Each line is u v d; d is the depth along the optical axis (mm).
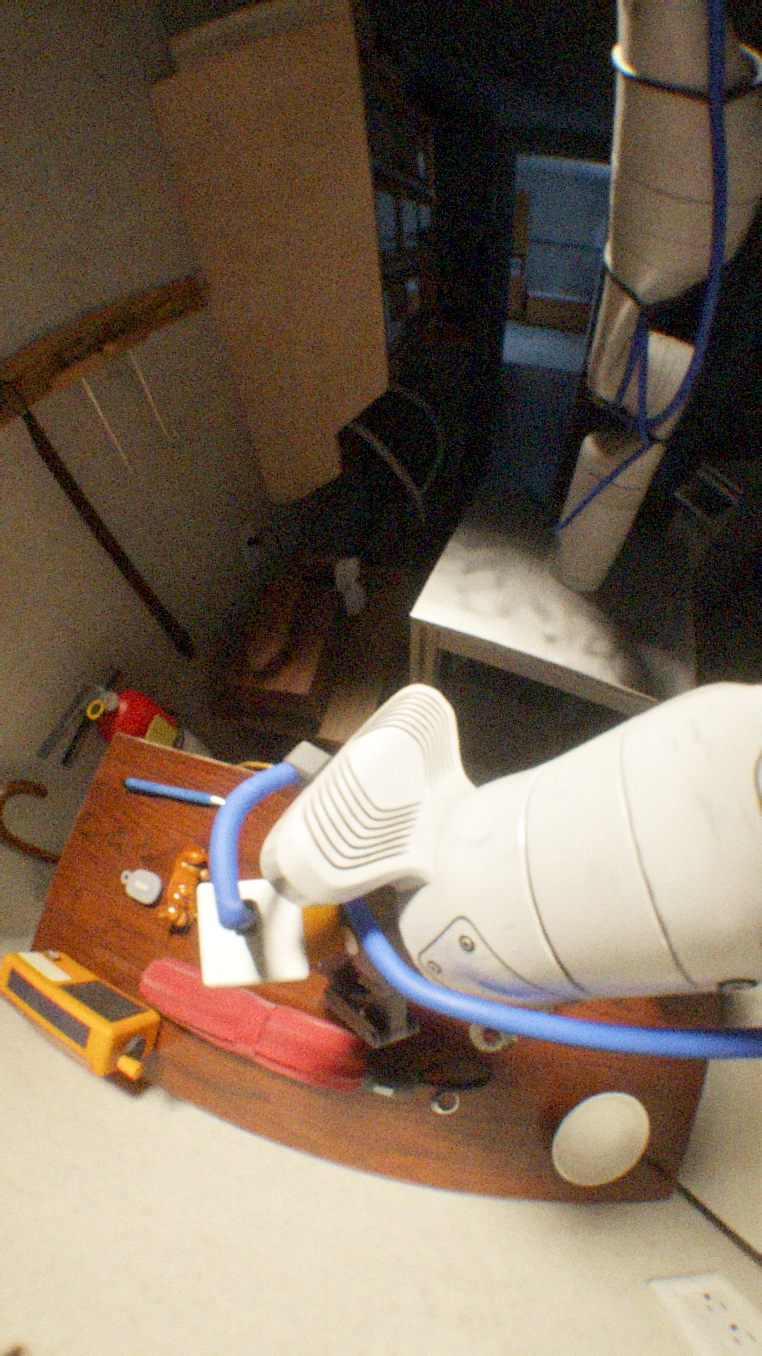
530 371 2921
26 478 376
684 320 1455
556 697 1335
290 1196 189
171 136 230
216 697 985
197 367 587
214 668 949
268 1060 244
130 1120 218
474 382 2746
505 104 786
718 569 1123
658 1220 149
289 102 196
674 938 53
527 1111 231
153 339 466
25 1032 263
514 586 510
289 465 891
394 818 110
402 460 1577
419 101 819
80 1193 123
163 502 641
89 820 395
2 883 445
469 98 766
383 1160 224
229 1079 267
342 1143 234
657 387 240
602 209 2452
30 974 248
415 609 507
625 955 61
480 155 1115
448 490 1656
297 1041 243
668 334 1761
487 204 1421
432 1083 245
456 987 100
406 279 608
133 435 519
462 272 983
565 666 447
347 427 983
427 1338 73
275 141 255
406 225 584
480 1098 243
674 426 266
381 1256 139
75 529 480
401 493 1741
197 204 350
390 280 530
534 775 101
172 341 504
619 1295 84
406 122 349
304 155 277
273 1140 238
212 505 781
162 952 325
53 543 451
